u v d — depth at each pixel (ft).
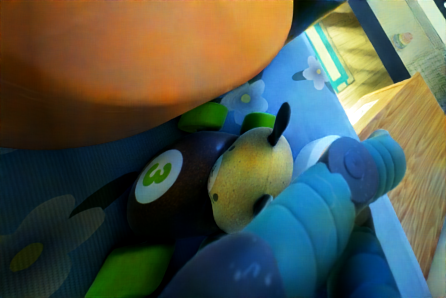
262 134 0.538
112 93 0.296
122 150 0.595
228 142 0.612
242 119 0.757
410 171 3.020
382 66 5.804
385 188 0.216
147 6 0.345
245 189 0.468
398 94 3.525
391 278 0.171
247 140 0.525
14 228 0.499
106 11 0.316
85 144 0.489
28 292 0.486
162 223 0.503
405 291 0.849
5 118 0.346
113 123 0.376
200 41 0.375
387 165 0.218
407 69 5.270
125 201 0.569
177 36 0.356
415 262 0.917
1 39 0.263
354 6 5.276
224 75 0.382
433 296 2.504
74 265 0.514
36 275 0.494
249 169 0.481
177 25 0.361
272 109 0.824
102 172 0.568
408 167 3.028
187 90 0.342
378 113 3.120
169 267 0.569
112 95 0.296
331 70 4.769
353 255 0.186
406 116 3.417
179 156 0.540
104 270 0.484
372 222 0.227
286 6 0.523
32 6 0.282
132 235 0.558
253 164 0.486
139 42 0.325
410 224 2.704
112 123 0.375
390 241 0.884
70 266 0.512
